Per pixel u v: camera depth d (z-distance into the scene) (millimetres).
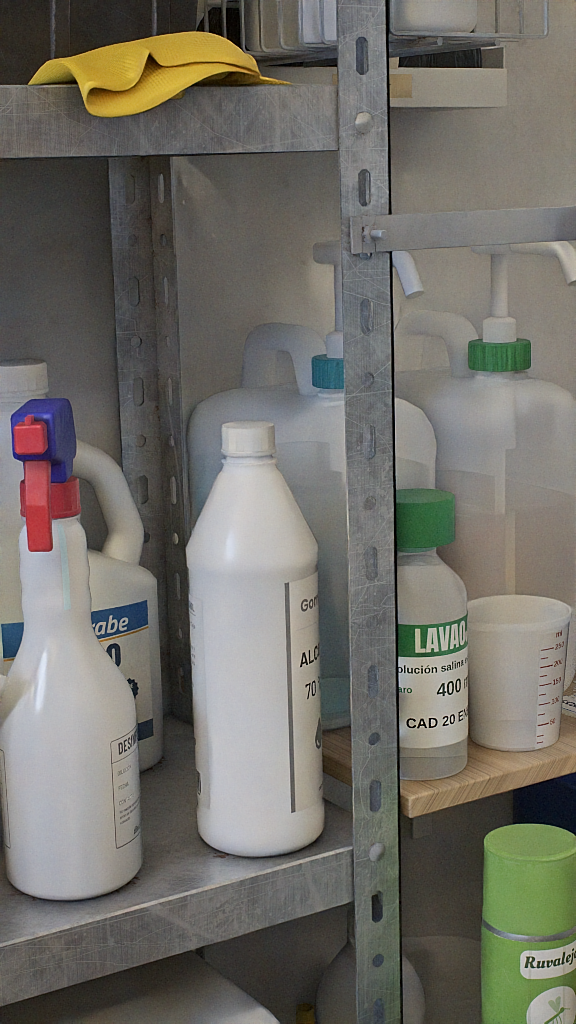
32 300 1255
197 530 1043
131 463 1297
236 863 1056
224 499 1031
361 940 1089
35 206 1244
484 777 1125
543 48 1473
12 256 1241
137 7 1015
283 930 1472
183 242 1315
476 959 1602
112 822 1002
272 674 1035
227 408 1259
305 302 1383
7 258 1239
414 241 1020
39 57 980
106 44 1007
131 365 1283
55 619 979
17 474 1139
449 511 1098
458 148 1442
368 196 1030
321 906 1071
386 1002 1109
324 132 982
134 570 1195
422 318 1351
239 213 1337
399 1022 1118
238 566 1019
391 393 1033
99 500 1211
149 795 1174
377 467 1037
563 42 1484
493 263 1276
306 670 1048
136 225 1267
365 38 983
